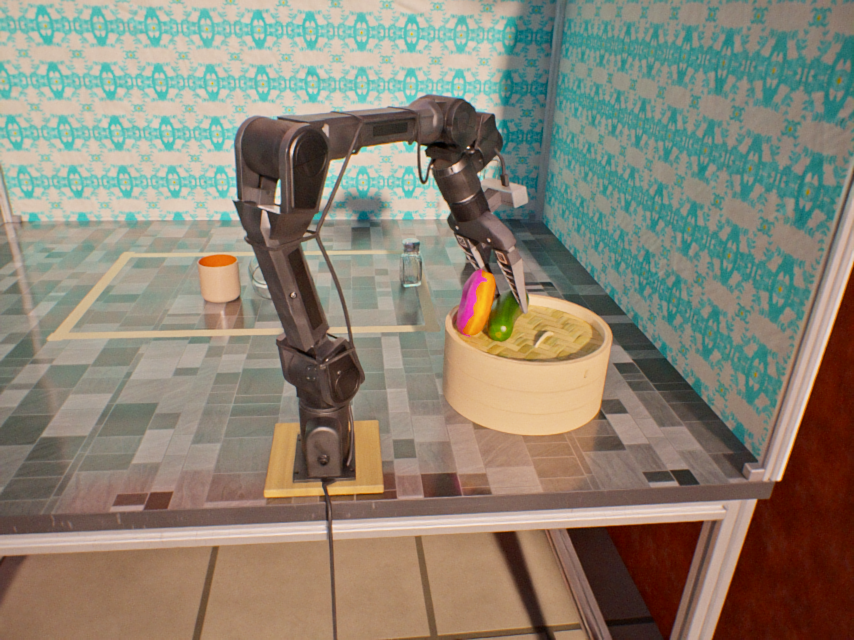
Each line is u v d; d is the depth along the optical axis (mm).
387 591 1803
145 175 1780
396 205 1887
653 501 866
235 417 972
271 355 1147
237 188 692
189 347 1165
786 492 1201
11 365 1090
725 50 970
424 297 1394
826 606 1105
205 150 1767
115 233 1721
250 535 837
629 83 1307
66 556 1881
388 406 1011
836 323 1068
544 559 1925
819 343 782
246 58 1678
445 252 1656
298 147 637
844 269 740
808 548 1146
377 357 1151
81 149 1734
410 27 1685
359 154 1813
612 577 1869
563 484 855
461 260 1606
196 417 969
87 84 1667
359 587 1813
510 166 1870
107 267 1501
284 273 702
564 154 1715
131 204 1810
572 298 1412
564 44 1696
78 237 1684
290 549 1933
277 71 1699
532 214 1923
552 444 933
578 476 870
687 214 1092
